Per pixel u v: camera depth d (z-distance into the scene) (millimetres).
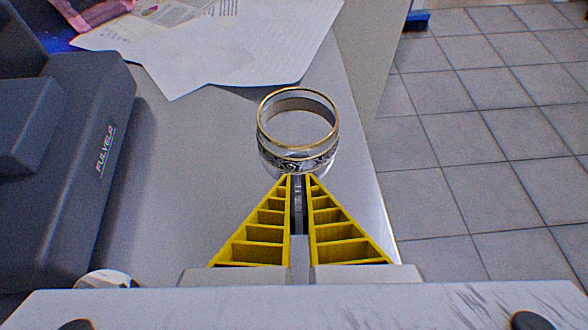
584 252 1100
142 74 338
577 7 2011
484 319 52
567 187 1250
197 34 373
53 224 185
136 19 392
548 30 1866
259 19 394
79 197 207
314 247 90
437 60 1704
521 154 1343
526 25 1895
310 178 137
